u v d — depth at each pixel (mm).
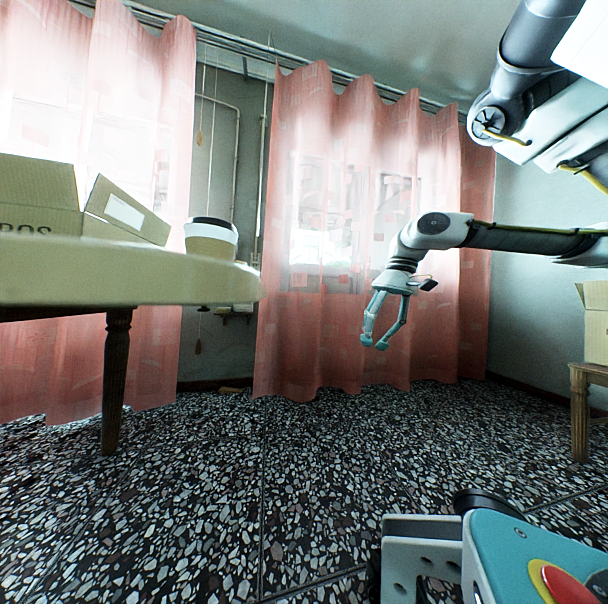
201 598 315
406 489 506
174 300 58
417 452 629
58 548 371
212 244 218
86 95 737
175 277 58
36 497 461
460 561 225
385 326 1112
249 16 885
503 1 820
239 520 426
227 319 1036
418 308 1163
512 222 1182
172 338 820
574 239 244
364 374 1064
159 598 314
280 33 939
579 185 930
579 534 418
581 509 469
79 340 712
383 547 260
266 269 923
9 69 680
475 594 169
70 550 369
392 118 1141
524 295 1107
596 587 148
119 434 612
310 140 943
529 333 1077
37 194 381
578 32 173
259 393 905
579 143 250
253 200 1077
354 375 950
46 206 388
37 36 717
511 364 1148
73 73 799
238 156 1062
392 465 578
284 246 1137
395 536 261
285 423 754
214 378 1016
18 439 637
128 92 810
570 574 159
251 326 1064
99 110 739
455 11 852
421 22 889
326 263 1220
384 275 365
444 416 829
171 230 810
